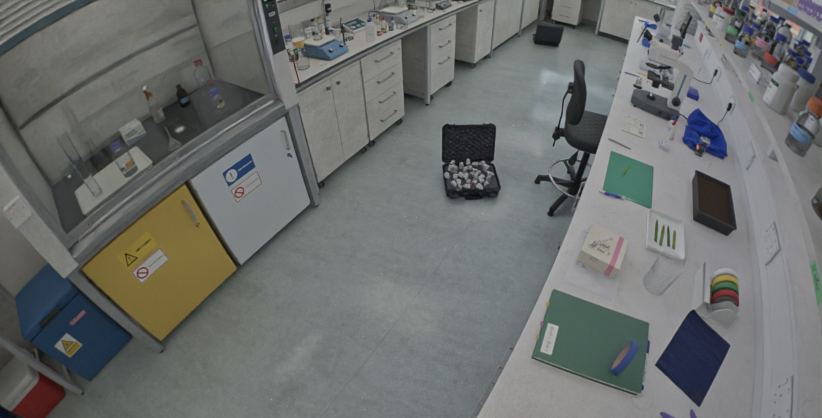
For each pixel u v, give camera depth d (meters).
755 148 1.146
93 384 1.401
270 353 1.676
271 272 2.056
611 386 0.718
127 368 1.518
